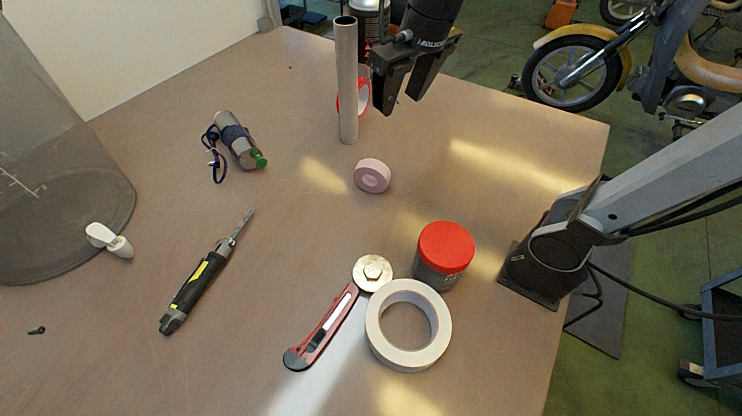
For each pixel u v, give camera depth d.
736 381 0.897
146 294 0.481
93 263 0.515
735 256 1.369
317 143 0.696
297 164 0.655
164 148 0.690
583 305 1.232
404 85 0.839
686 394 1.050
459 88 0.827
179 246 0.534
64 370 0.416
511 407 0.386
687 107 1.533
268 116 0.759
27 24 0.602
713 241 1.417
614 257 1.362
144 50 0.790
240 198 0.599
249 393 0.398
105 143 0.702
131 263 0.514
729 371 0.901
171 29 0.823
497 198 0.593
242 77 0.871
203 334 0.444
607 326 1.182
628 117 1.986
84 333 0.446
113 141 0.706
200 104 0.792
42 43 0.631
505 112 0.760
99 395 0.398
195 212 0.579
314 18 2.833
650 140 1.848
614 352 1.125
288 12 2.660
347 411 0.385
